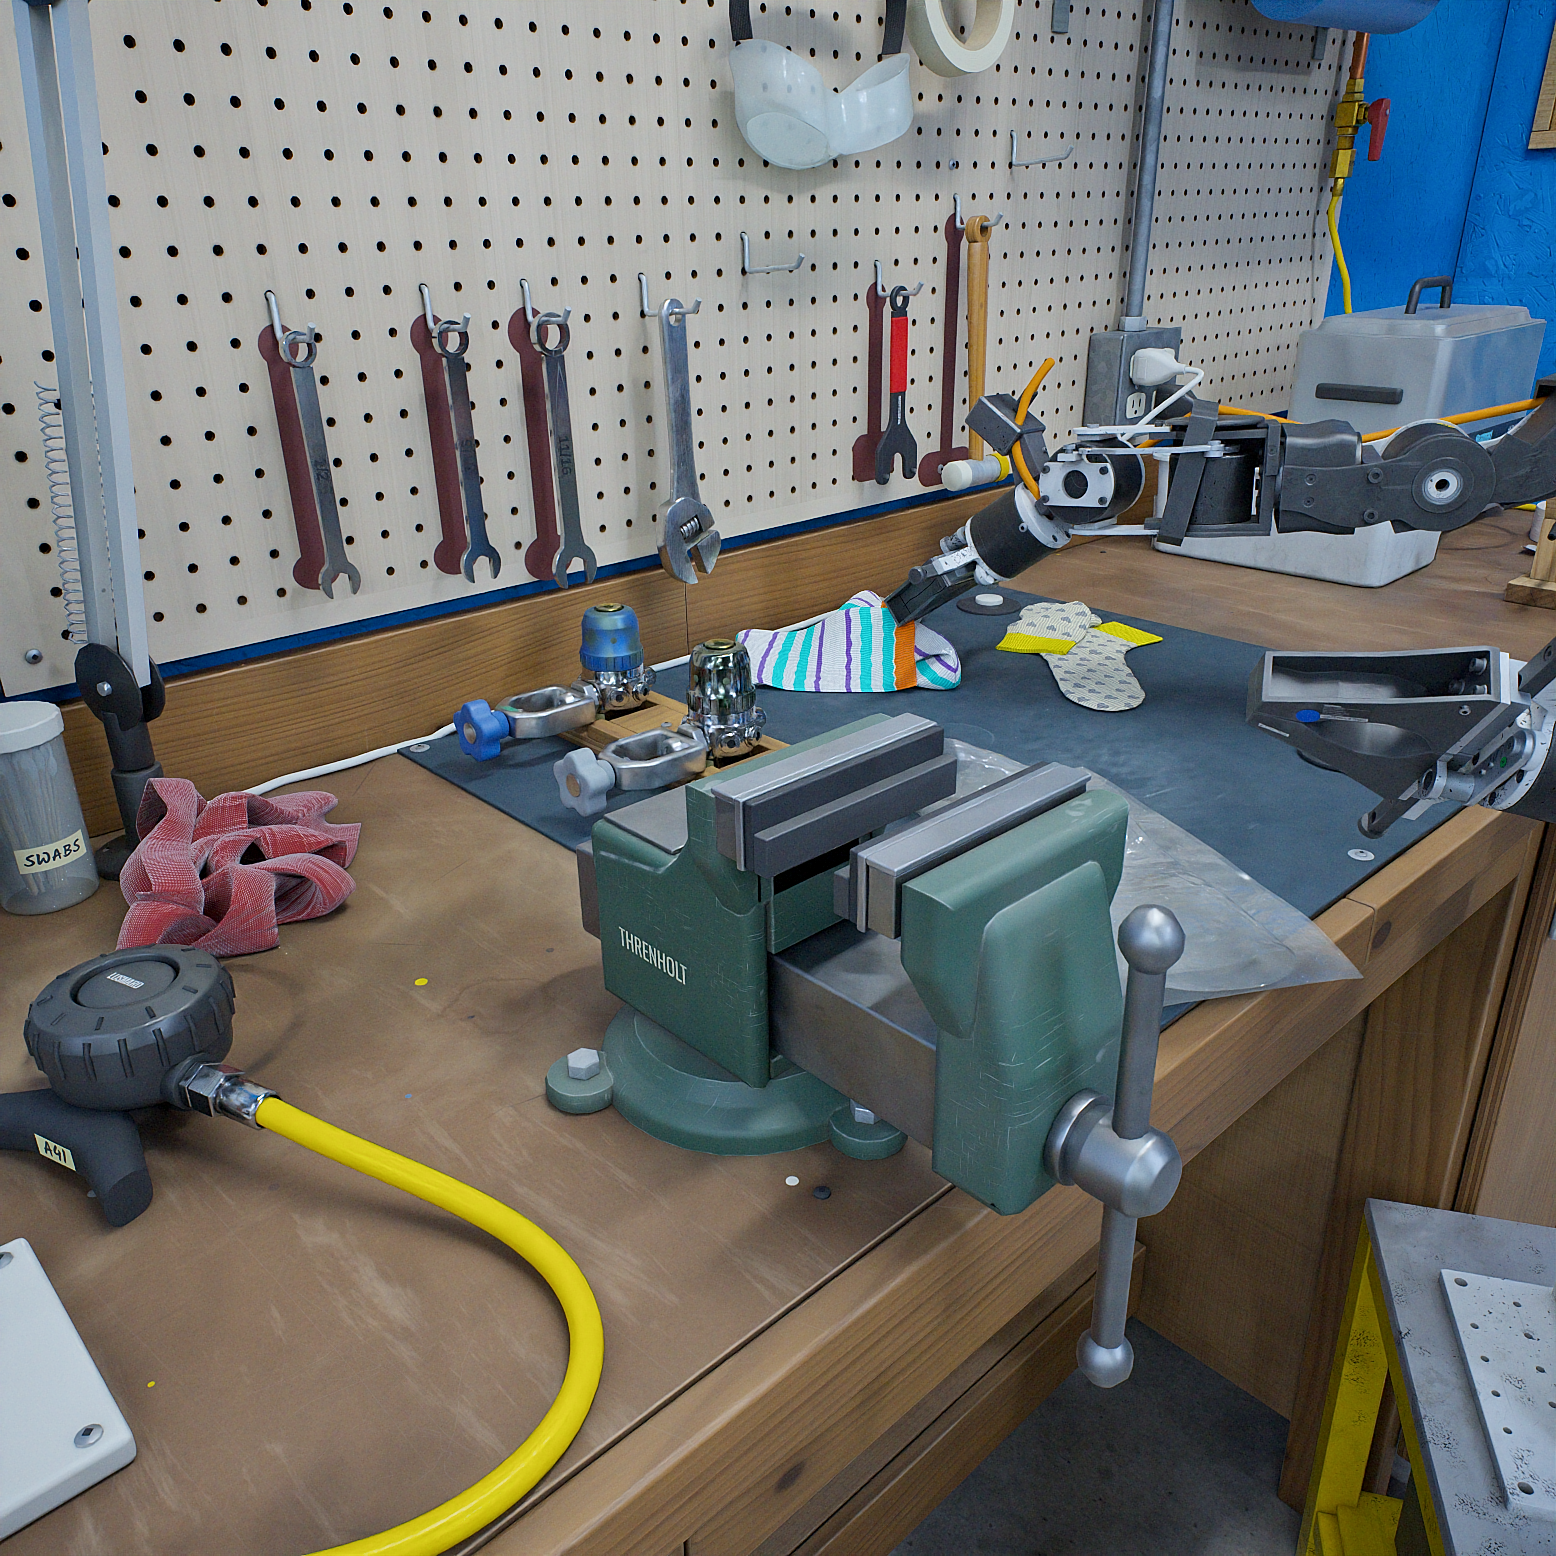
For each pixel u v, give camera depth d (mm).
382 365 833
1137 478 903
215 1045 531
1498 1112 1086
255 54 734
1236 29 1360
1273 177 1491
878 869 397
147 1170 497
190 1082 510
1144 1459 1401
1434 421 860
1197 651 1084
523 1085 563
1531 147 1827
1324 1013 776
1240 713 951
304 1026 607
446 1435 404
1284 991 637
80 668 726
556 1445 390
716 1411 410
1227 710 957
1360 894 708
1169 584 1288
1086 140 1247
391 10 778
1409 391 1346
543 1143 528
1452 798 538
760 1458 428
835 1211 489
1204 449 841
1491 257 1913
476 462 862
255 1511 382
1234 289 1505
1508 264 1900
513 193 862
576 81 870
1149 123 1272
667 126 927
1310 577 1295
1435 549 1327
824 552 1165
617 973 570
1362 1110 1149
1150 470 1497
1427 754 533
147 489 759
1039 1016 413
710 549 1007
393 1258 471
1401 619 1166
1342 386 1383
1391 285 1828
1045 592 1270
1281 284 1572
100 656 714
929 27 1004
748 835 443
